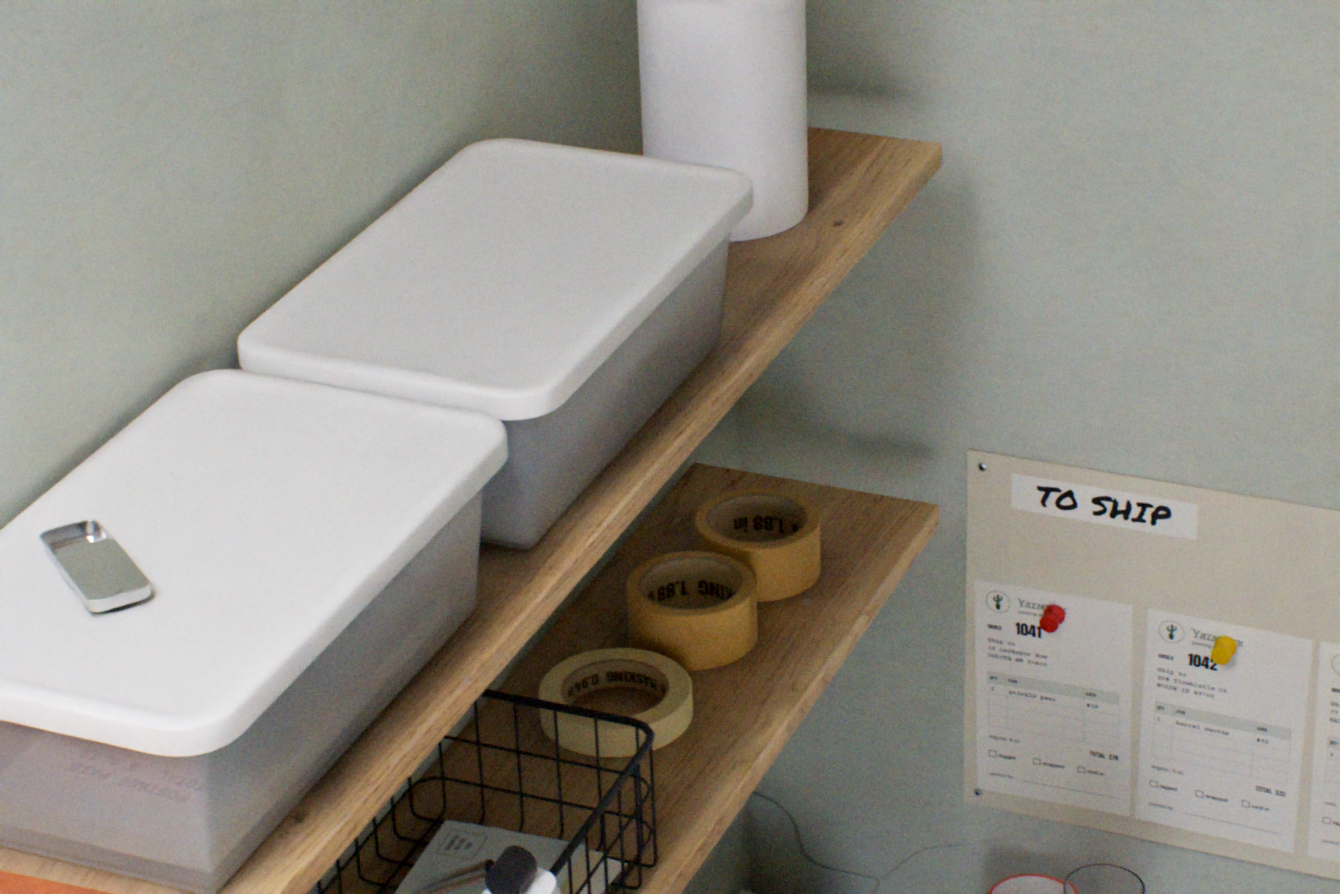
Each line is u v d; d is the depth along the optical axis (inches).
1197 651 104.55
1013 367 102.64
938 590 107.80
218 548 65.77
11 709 61.01
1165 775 107.31
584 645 94.55
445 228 79.77
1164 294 99.25
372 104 79.67
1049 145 98.51
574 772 88.59
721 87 87.36
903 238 102.11
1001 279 101.35
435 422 70.44
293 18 75.27
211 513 67.10
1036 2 96.49
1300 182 95.70
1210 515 102.02
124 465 69.15
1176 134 96.62
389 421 70.56
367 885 84.20
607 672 92.14
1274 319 98.12
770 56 87.34
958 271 101.84
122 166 69.34
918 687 109.99
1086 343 101.16
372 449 69.41
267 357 73.56
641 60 88.91
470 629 71.46
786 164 89.23
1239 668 104.20
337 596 63.72
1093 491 103.35
